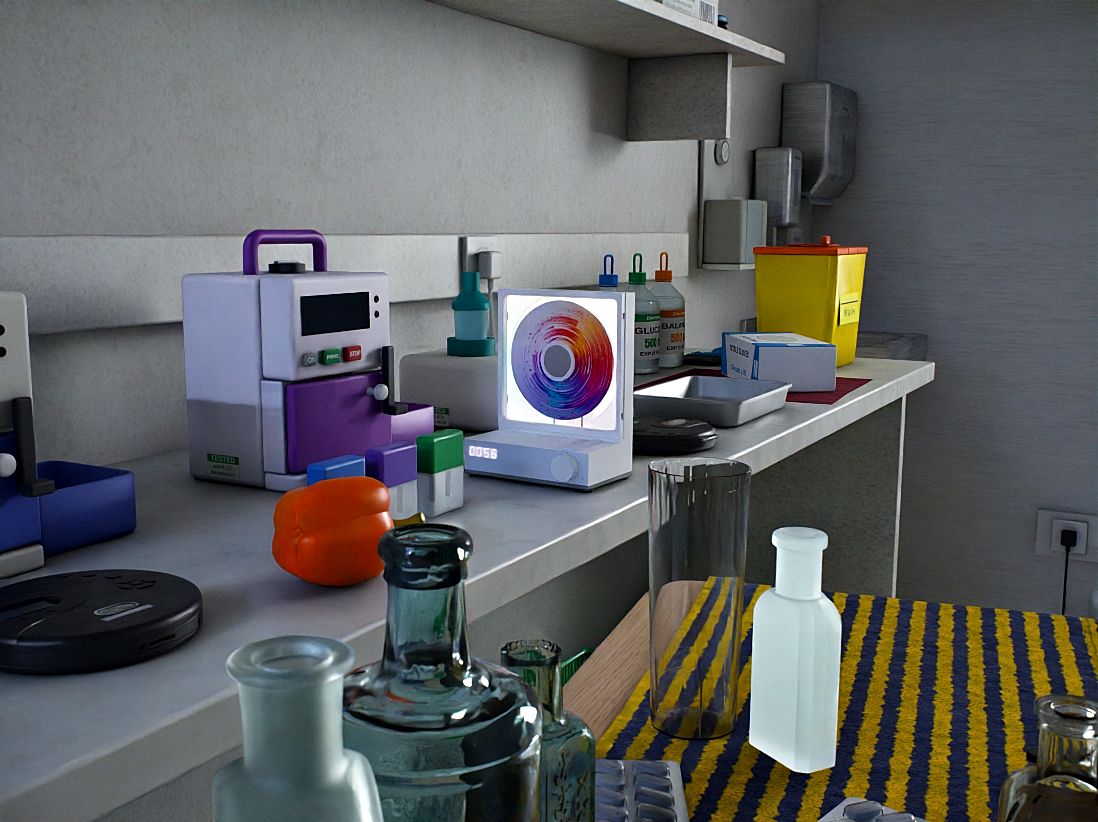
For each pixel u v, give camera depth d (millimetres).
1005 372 3108
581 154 2094
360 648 735
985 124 3050
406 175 1651
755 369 1795
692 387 1701
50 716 602
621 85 2209
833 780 626
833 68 3217
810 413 1594
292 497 802
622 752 658
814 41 3196
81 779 555
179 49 1278
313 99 1471
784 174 2811
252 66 1375
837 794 610
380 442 1200
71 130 1167
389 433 1212
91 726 590
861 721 701
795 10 3039
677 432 1310
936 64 3088
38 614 687
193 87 1300
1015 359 3091
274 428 1097
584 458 1106
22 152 1121
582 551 993
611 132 2188
